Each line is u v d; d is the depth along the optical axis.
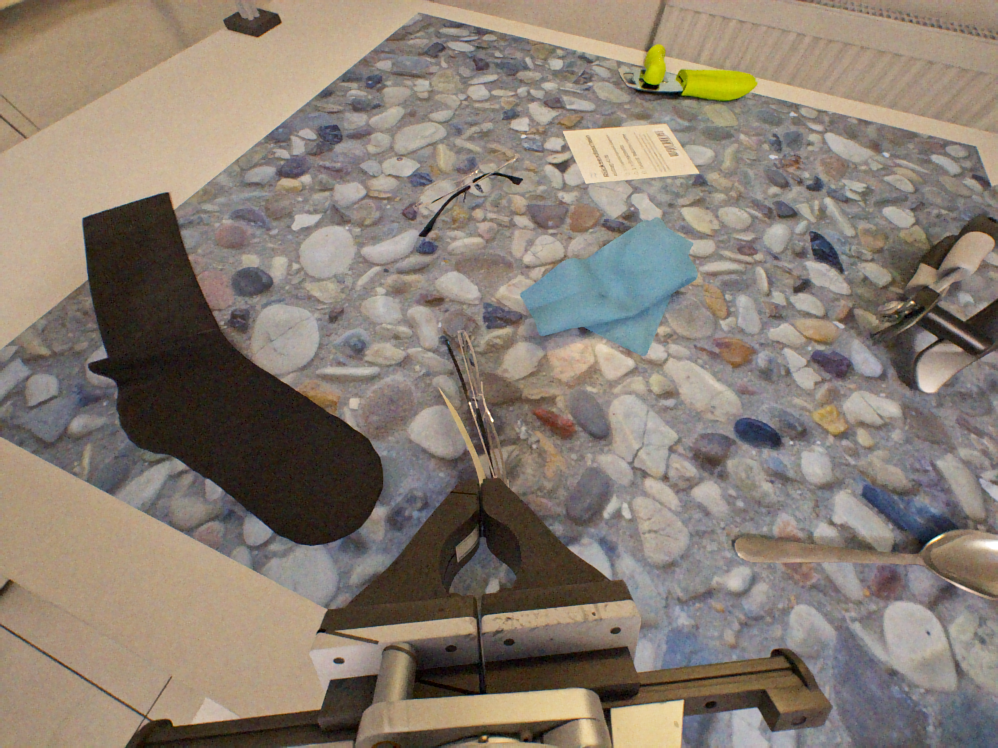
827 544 0.243
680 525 0.244
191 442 0.254
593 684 0.088
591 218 0.381
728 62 0.846
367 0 0.607
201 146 0.411
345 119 0.445
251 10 0.531
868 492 0.260
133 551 0.225
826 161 0.445
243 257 0.337
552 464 0.260
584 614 0.091
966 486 0.265
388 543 0.232
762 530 0.245
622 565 0.232
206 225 0.354
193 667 0.201
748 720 0.199
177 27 0.570
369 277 0.332
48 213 0.354
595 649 0.095
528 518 0.137
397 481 0.250
